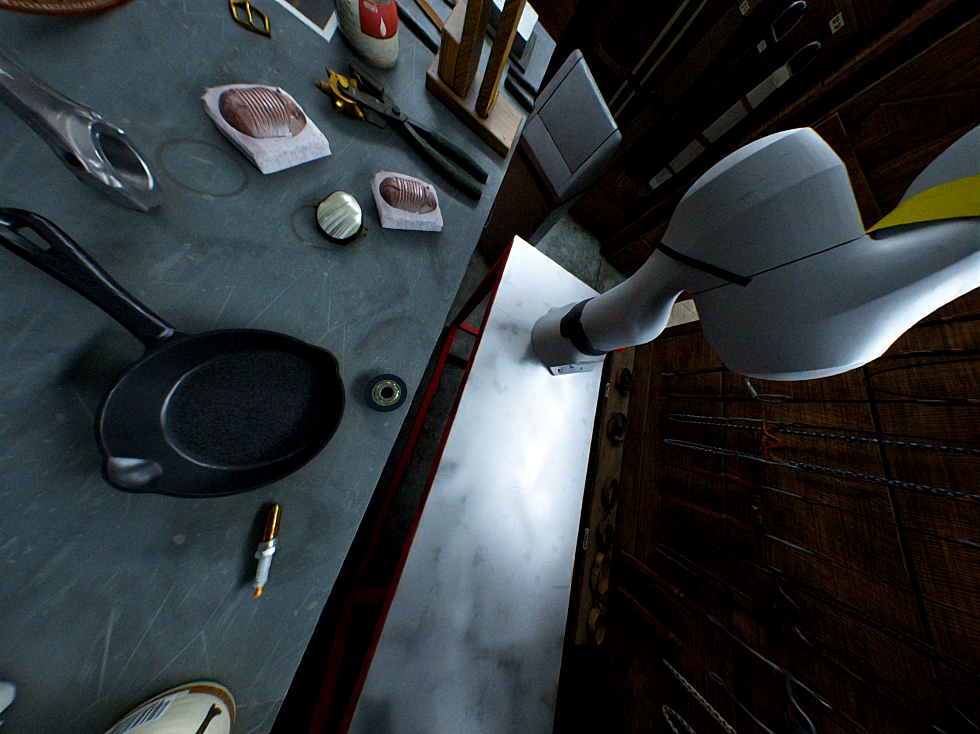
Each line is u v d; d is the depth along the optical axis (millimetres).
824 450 662
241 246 243
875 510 575
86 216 204
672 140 1330
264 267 249
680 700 723
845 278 184
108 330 199
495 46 316
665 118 1302
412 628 339
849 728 522
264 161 251
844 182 185
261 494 224
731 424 842
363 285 289
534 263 548
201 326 222
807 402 718
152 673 187
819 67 1057
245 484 202
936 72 919
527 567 431
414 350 305
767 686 614
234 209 245
